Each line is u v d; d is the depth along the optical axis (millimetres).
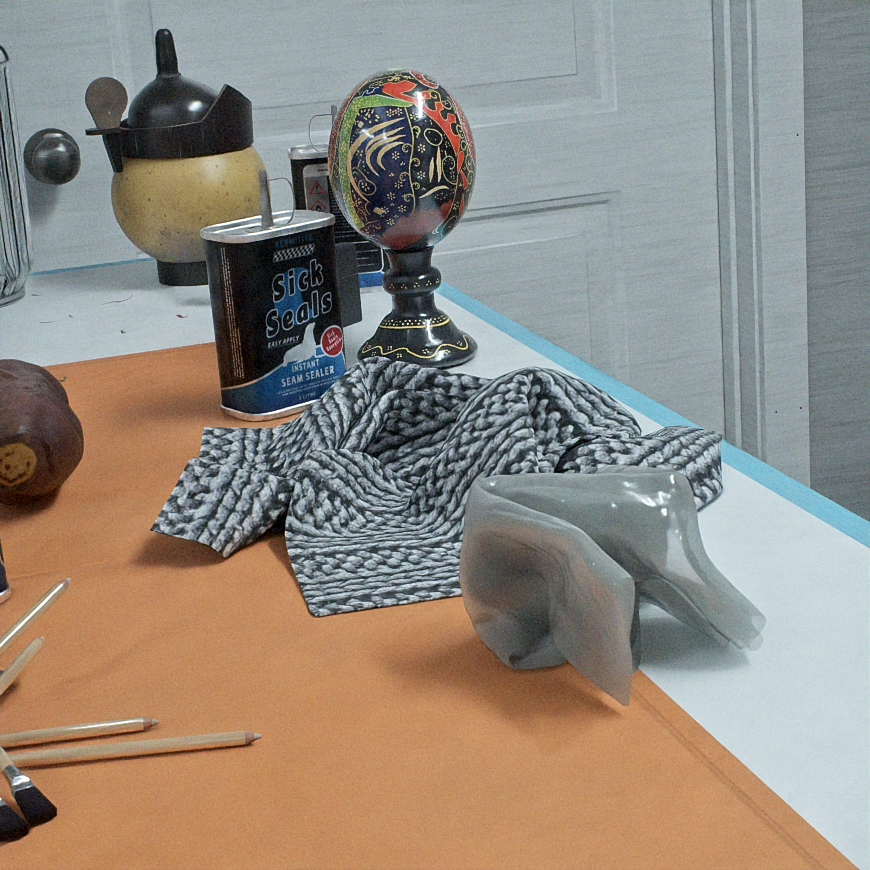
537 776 605
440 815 585
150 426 1052
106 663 724
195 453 993
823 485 2473
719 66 2338
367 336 1231
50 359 1236
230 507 833
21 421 883
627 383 2434
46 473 892
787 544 797
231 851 573
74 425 926
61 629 762
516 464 817
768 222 2331
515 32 2264
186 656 725
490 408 851
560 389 878
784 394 2402
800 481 2443
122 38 2129
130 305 1386
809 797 581
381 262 1359
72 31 2101
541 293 2363
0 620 778
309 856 566
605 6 2293
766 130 2298
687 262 2414
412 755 627
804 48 2302
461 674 688
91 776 630
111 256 2179
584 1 2288
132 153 1403
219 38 2155
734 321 2419
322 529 841
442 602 759
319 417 902
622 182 2356
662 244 2396
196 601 781
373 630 736
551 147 2315
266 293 1027
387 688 681
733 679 669
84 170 2144
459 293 1339
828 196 2365
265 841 578
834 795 581
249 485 843
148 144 1391
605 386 1065
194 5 2137
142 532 873
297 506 839
